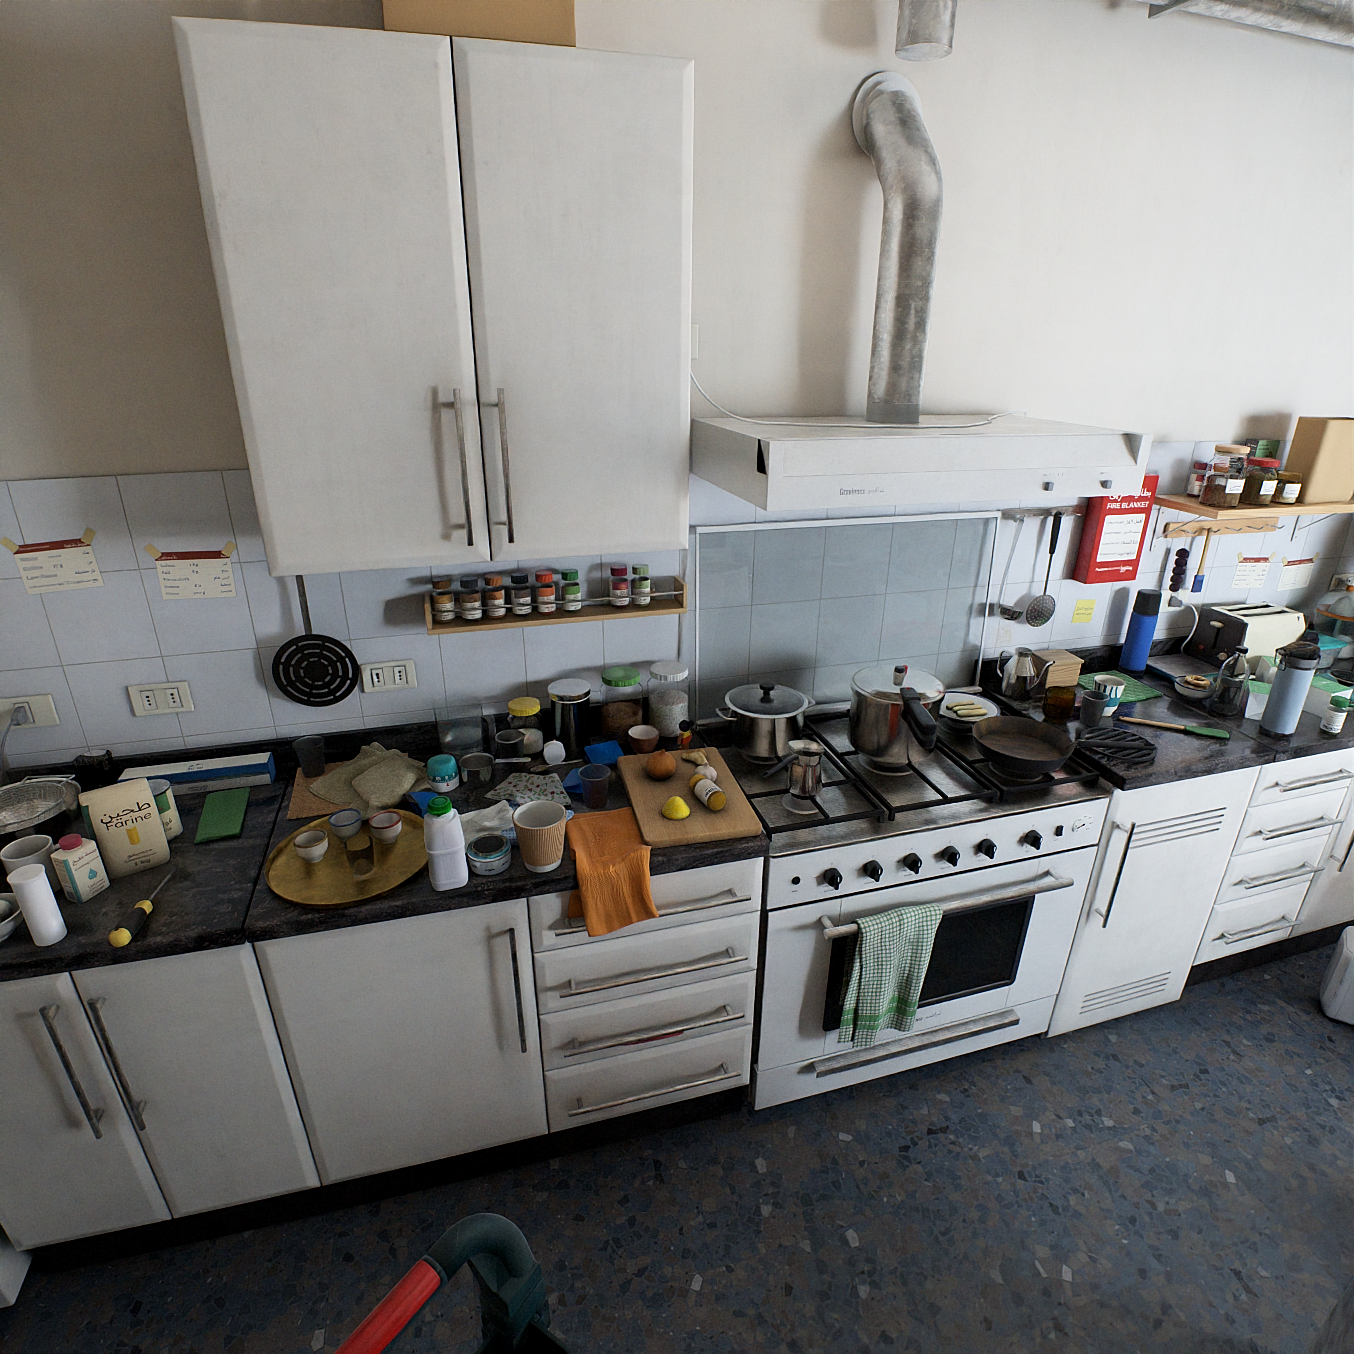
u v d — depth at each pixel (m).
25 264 1.410
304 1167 1.635
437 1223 1.756
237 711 1.825
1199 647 2.510
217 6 1.348
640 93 1.283
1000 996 2.070
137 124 1.380
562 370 1.416
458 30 1.198
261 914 1.393
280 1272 1.648
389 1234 1.731
